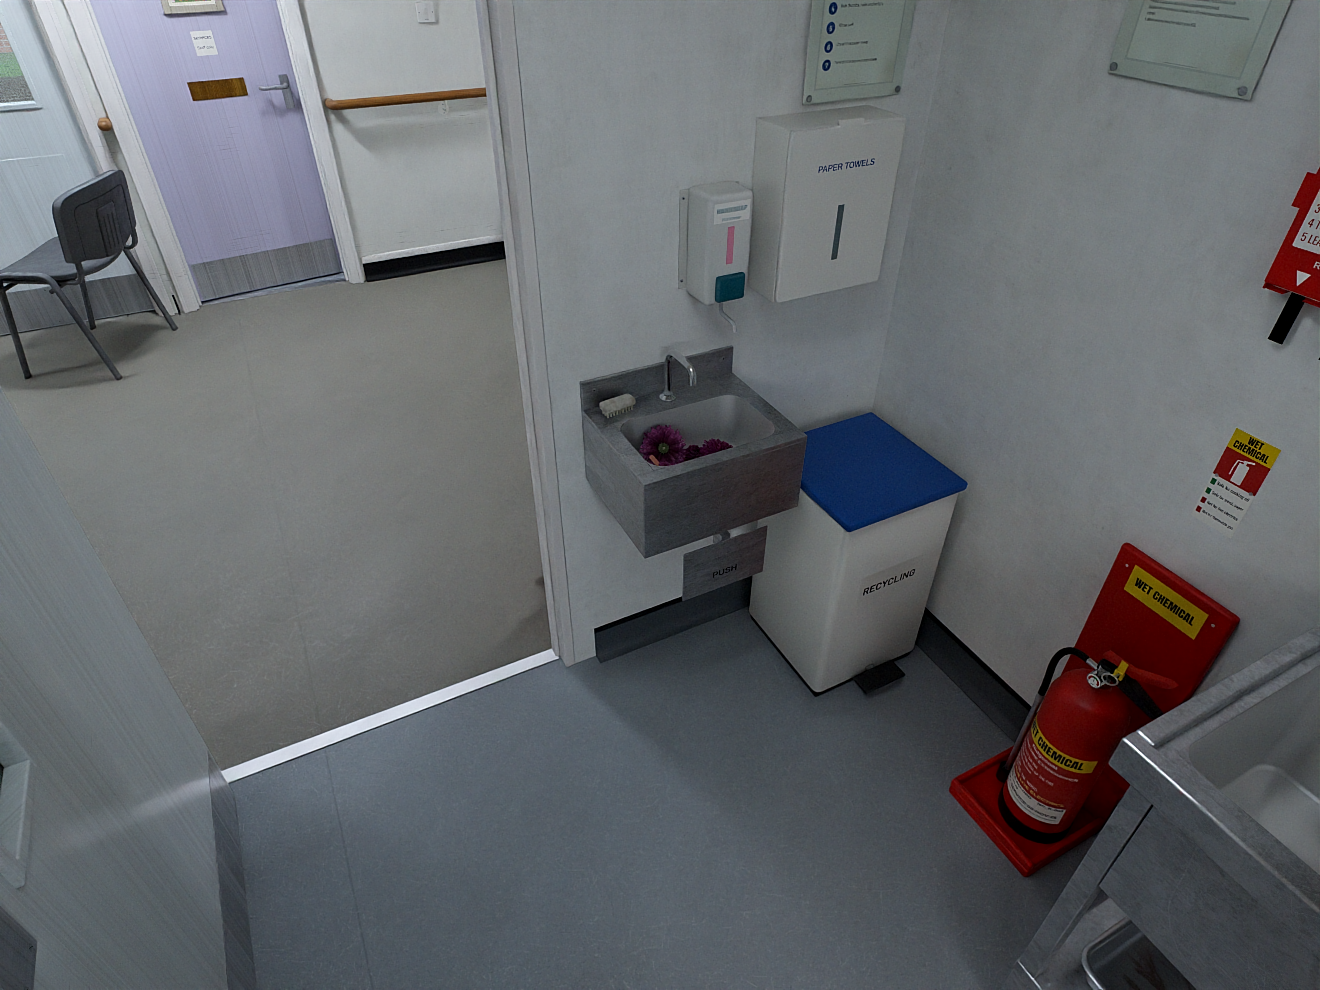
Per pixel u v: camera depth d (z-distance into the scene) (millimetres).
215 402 3440
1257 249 1297
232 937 1552
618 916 1736
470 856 1841
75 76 3448
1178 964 1123
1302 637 1212
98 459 3093
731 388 1891
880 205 1733
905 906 1759
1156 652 1650
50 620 1159
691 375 1697
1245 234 1307
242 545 2699
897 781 2005
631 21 1409
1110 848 1181
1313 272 1197
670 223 1665
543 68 1383
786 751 2072
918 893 1782
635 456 1662
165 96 3724
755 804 1952
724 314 1748
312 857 1836
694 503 1681
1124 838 1151
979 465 1984
